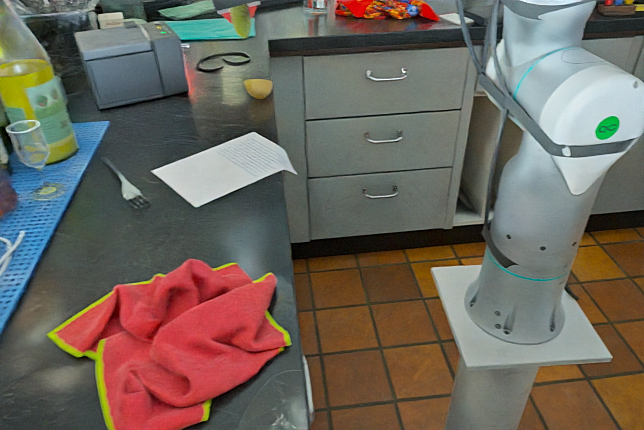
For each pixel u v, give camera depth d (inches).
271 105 41.91
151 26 43.81
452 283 35.39
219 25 61.05
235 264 25.15
